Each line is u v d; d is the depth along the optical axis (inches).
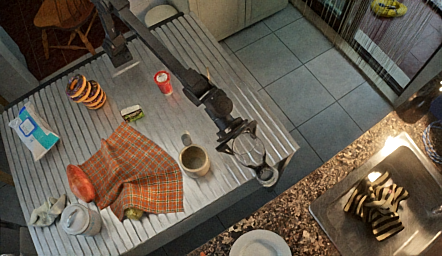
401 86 88.72
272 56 96.17
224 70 55.58
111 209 44.97
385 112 86.50
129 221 44.46
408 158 45.84
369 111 86.86
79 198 44.15
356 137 83.63
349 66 93.72
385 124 46.47
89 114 52.58
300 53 96.34
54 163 48.73
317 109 87.79
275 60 95.48
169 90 52.09
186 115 51.54
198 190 46.16
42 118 52.48
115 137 50.29
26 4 113.77
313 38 98.78
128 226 44.14
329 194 42.22
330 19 97.85
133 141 49.87
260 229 40.79
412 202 47.30
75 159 48.92
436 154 43.61
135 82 54.74
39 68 98.62
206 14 82.35
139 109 49.29
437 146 44.38
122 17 35.69
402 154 46.66
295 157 82.03
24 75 83.61
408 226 45.64
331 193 42.28
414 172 45.84
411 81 79.27
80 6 87.89
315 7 101.21
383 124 46.48
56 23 84.19
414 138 45.20
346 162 44.20
